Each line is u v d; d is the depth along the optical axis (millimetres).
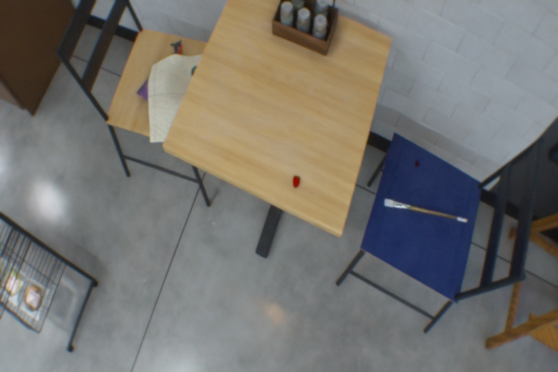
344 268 1863
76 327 1774
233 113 1251
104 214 1971
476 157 1709
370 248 1410
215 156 1211
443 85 1486
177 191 1994
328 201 1161
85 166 2051
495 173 1352
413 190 1467
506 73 1280
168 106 1558
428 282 1367
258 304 1827
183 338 1790
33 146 2099
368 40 1320
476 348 1729
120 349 1779
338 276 1853
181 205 1973
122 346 1783
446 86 1482
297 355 1757
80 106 2160
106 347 1782
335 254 1883
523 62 1206
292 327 1793
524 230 1052
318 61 1298
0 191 2027
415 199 1457
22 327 1810
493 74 1316
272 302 1828
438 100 1563
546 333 1456
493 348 1682
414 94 1606
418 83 1547
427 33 1335
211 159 1208
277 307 1821
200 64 1308
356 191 1969
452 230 1418
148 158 2051
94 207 1983
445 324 1769
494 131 1527
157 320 1816
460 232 1415
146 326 1808
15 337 1796
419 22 1316
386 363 1732
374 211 1448
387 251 1405
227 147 1218
